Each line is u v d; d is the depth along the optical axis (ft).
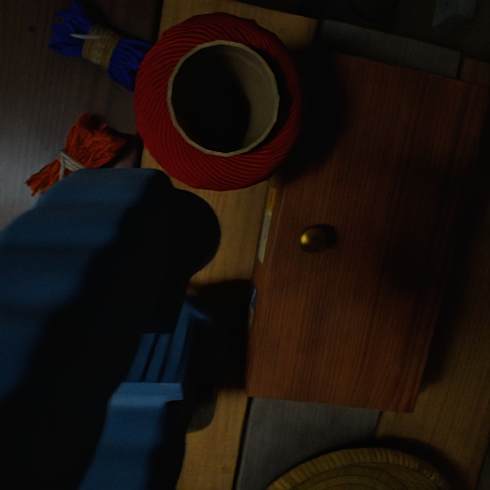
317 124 1.189
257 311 1.313
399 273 1.287
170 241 0.411
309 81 1.168
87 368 0.237
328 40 1.425
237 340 1.569
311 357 1.304
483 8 2.322
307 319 1.282
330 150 1.205
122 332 0.289
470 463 1.763
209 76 1.076
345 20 3.876
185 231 0.422
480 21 2.338
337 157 1.210
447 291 1.620
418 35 3.078
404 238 1.270
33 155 1.393
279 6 3.534
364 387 1.338
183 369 0.449
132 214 0.340
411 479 1.662
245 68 0.981
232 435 1.629
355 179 1.226
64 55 1.352
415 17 3.160
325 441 1.673
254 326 1.325
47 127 1.383
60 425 0.211
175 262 0.423
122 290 0.288
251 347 1.322
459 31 2.542
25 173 1.400
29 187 1.408
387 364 1.333
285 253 1.242
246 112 1.173
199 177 0.955
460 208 1.272
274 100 0.911
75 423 0.223
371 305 1.295
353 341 1.309
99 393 0.254
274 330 1.278
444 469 1.754
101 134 1.296
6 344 0.213
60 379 0.211
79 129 1.331
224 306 1.542
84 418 0.232
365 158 1.219
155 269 0.365
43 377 0.204
